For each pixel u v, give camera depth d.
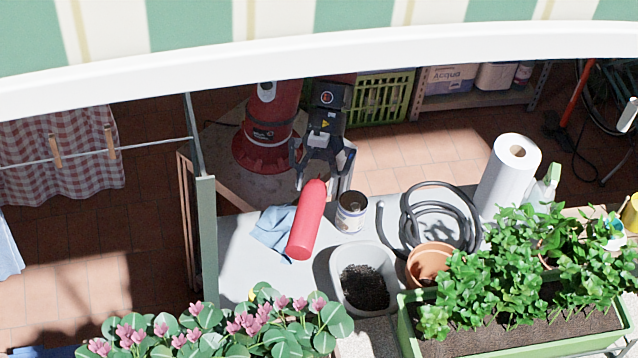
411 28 0.685
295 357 1.463
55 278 2.996
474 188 2.082
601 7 0.678
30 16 0.614
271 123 2.052
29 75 0.670
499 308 1.502
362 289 1.929
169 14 0.639
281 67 0.696
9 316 2.927
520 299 1.488
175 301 2.931
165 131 3.320
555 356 1.630
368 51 0.691
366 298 1.901
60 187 1.579
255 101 2.021
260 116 2.044
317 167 2.195
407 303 1.611
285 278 1.966
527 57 0.718
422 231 2.020
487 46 0.700
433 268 1.909
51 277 2.999
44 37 0.638
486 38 0.690
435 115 3.328
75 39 0.646
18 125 1.392
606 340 1.585
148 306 2.925
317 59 0.692
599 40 0.701
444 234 2.014
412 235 2.015
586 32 0.691
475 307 1.490
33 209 3.153
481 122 3.307
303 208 1.496
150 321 1.507
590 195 3.114
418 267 1.901
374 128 3.297
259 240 2.018
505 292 1.489
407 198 2.044
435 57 0.707
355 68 0.709
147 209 3.131
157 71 0.678
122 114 3.377
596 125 3.300
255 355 1.558
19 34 0.629
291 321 1.600
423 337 1.556
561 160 3.203
